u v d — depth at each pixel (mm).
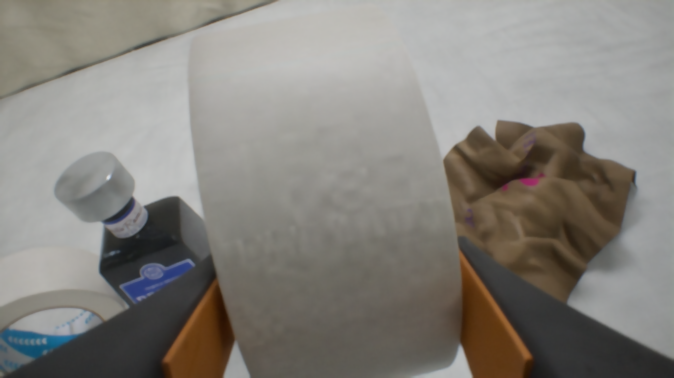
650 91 440
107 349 68
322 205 89
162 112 621
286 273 90
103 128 631
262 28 114
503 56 528
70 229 508
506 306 81
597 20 532
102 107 671
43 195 563
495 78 506
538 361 67
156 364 67
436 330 101
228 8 760
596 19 533
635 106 432
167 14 741
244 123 92
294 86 96
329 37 105
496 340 80
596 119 433
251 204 88
